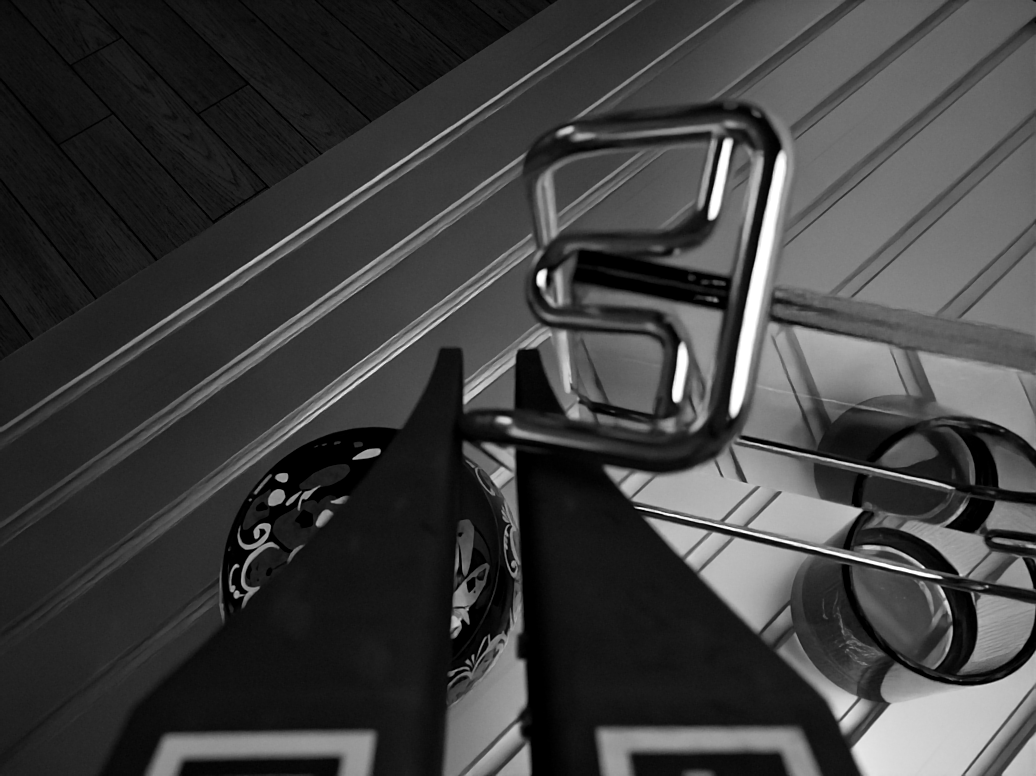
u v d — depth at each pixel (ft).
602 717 0.197
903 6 1.841
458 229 1.597
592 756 0.187
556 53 1.799
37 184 4.814
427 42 5.274
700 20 1.835
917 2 1.846
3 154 4.915
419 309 1.519
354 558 0.252
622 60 1.786
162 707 0.197
